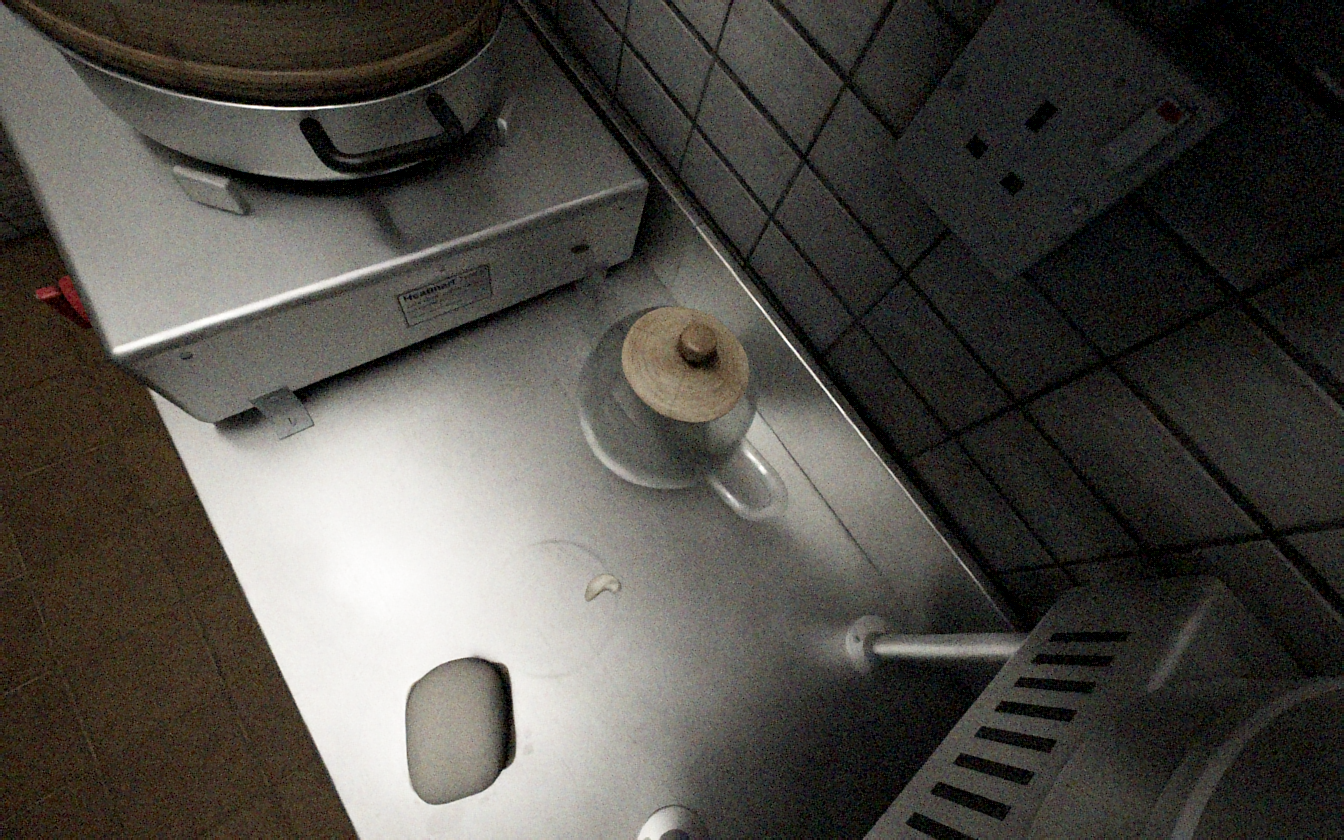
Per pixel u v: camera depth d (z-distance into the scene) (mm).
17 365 1089
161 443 1098
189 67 240
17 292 1143
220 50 238
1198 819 123
